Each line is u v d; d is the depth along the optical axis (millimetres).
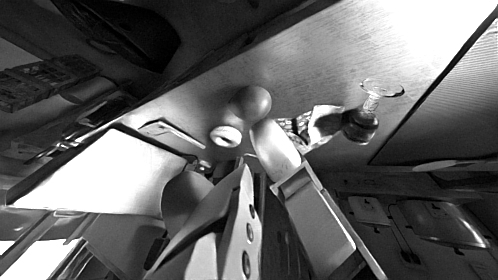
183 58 1227
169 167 500
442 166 331
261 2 833
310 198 54
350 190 1026
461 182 682
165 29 940
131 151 417
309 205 53
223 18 929
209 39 1058
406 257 956
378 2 118
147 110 316
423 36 134
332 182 1538
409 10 120
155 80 1502
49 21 1105
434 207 813
